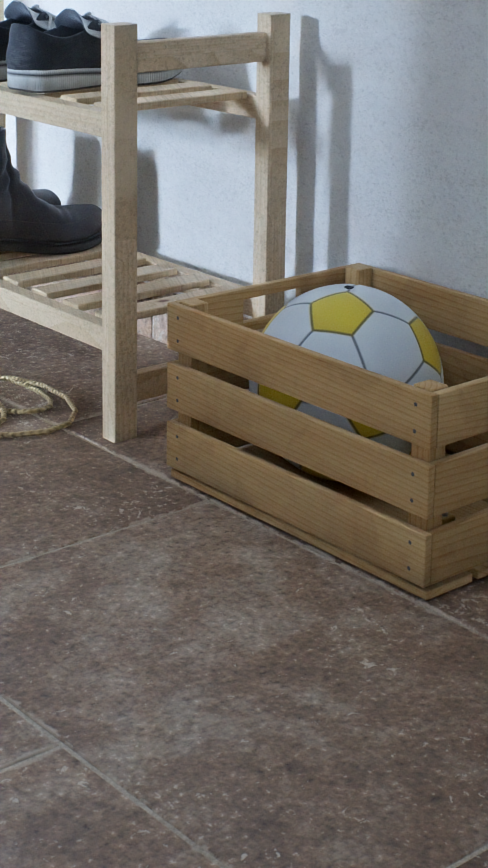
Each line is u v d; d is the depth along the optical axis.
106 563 1.595
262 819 1.173
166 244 2.305
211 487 1.761
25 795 1.199
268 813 1.181
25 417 2.008
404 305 1.758
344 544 1.589
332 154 2.009
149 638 1.443
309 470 1.739
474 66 1.808
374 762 1.249
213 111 2.182
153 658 1.407
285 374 1.625
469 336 1.816
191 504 1.744
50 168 2.516
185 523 1.694
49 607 1.500
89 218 2.291
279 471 1.653
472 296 1.807
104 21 2.034
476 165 1.825
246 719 1.309
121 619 1.479
